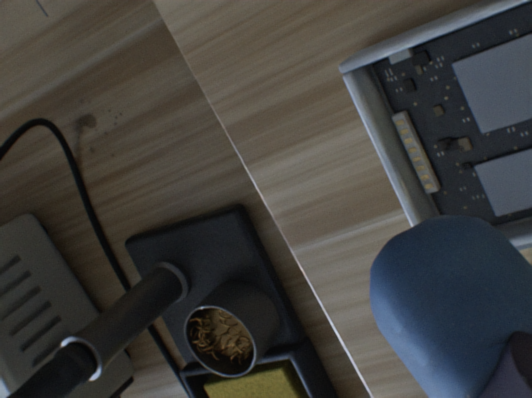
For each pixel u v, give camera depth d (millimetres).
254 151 368
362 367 388
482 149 316
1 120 584
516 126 307
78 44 530
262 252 521
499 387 107
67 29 529
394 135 327
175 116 520
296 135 356
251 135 365
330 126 347
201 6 352
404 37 303
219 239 523
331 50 334
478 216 327
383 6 318
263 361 535
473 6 296
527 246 317
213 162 521
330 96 342
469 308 113
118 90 531
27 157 587
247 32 347
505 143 311
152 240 547
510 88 300
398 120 322
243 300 511
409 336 118
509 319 111
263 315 513
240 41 350
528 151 306
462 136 317
